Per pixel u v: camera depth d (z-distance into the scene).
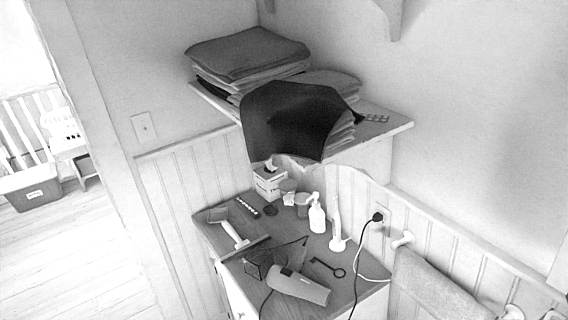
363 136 0.931
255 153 1.003
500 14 0.706
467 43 0.782
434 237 1.067
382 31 0.966
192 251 1.803
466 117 0.848
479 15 0.740
